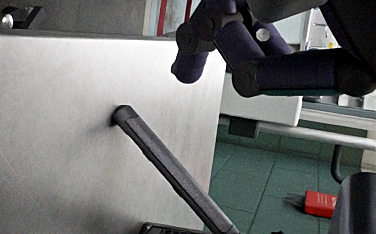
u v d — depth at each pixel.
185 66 0.170
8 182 0.196
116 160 0.308
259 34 0.076
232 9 0.145
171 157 0.291
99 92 0.266
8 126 0.189
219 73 0.598
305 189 1.990
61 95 0.226
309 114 2.536
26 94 0.198
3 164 0.190
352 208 0.227
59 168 0.236
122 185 0.327
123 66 0.293
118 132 0.304
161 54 0.361
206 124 0.573
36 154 0.213
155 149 0.287
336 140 1.047
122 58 0.289
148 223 0.386
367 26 0.104
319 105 2.688
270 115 0.995
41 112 0.211
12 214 0.203
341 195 0.243
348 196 0.235
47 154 0.222
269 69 0.131
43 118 0.214
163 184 0.430
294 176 2.165
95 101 0.263
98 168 0.283
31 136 0.207
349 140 1.040
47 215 0.232
